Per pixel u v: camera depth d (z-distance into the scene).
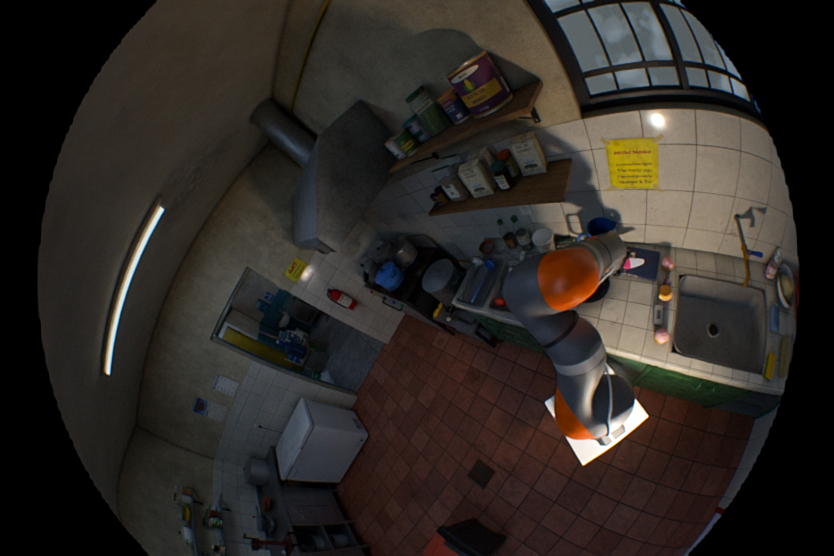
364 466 2.087
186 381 1.477
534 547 0.754
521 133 0.713
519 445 1.333
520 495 1.089
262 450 2.025
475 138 0.855
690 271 0.521
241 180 1.671
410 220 1.940
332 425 2.056
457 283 1.638
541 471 1.115
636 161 0.495
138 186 0.446
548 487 1.011
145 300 0.935
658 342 0.536
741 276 0.290
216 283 1.670
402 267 2.109
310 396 2.416
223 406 1.744
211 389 1.659
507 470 1.268
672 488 0.407
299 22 0.518
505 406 1.587
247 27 0.373
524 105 0.441
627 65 0.302
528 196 0.732
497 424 1.542
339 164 0.932
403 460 1.860
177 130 0.504
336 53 0.674
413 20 0.457
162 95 0.281
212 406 1.655
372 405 2.577
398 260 2.009
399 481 1.733
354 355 3.459
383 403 2.479
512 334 1.437
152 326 1.200
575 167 0.696
